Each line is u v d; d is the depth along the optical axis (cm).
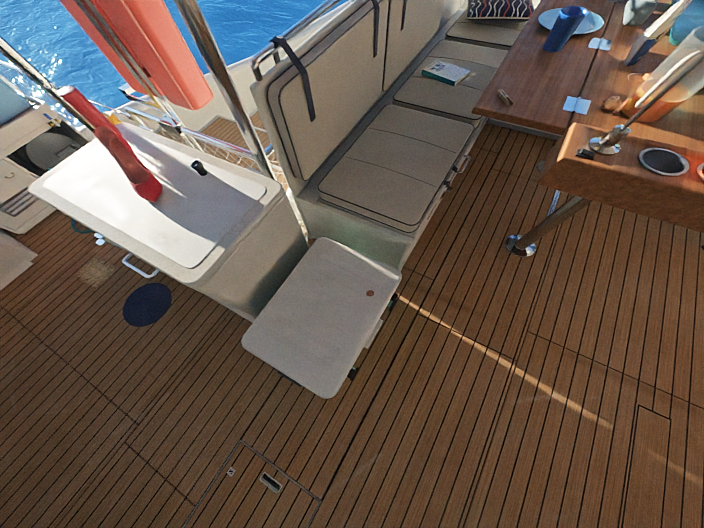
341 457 97.9
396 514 89.6
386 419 102.4
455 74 120.5
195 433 104.9
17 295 140.3
